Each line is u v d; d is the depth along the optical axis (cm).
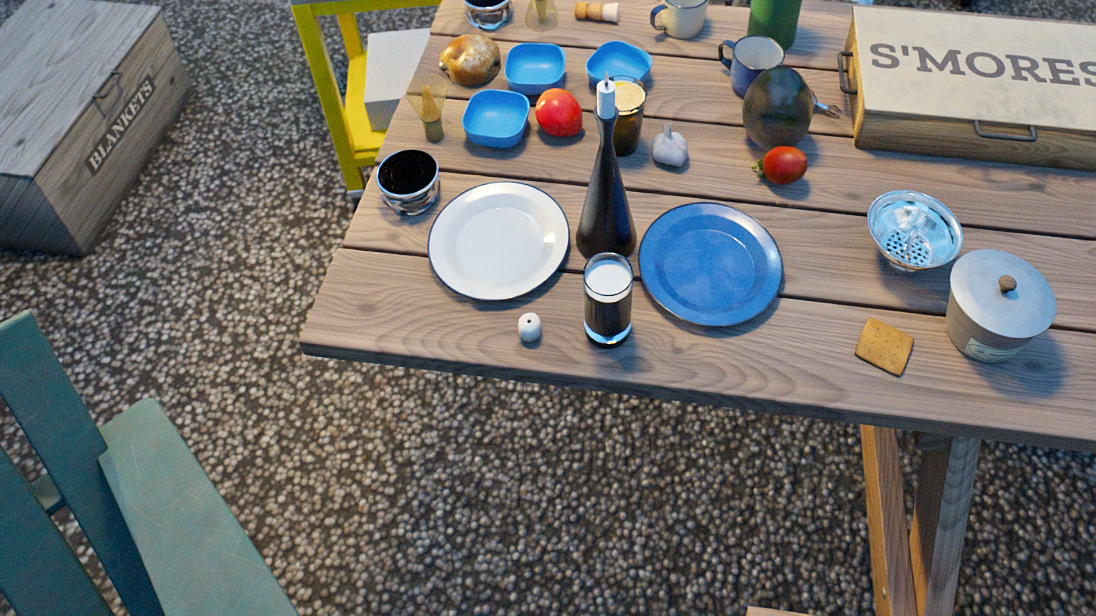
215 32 272.4
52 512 121.6
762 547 167.4
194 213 222.5
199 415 184.8
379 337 116.9
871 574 164.3
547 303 120.7
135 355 194.4
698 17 157.3
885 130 138.1
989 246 128.5
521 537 168.2
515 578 163.1
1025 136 131.4
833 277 124.3
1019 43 146.1
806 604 160.6
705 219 129.9
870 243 128.6
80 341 196.8
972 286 111.9
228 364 193.1
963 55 143.8
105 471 121.7
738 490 174.9
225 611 109.7
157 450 123.7
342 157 208.2
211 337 197.8
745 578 163.5
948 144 138.4
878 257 126.8
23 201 199.1
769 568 164.8
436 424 183.9
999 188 136.2
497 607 159.6
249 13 279.1
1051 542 168.8
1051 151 136.7
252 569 113.0
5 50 219.9
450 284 120.8
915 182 136.8
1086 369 114.6
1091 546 168.6
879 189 135.8
